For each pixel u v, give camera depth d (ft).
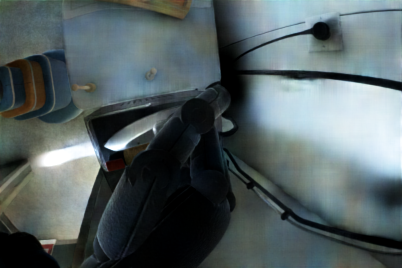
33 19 1.908
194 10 1.018
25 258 0.280
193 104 0.234
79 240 0.960
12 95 1.068
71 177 3.608
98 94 0.975
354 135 0.659
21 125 2.596
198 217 0.180
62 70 2.177
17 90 1.159
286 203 1.235
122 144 0.996
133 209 0.166
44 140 3.020
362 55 0.483
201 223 0.179
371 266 0.357
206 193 0.202
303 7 0.707
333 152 0.832
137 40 0.957
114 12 0.816
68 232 3.976
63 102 2.304
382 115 0.457
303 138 1.087
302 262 0.666
